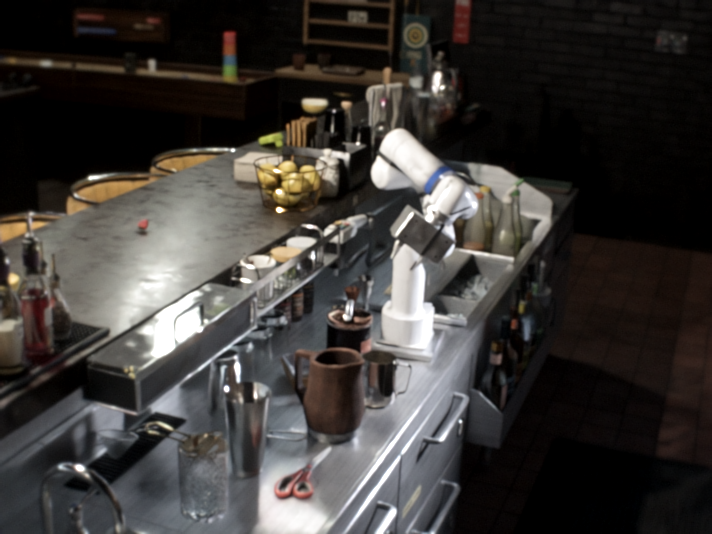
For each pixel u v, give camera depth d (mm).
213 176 2934
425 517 2448
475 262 3246
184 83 6406
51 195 6662
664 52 5832
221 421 2094
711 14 5662
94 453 1926
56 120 7645
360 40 6506
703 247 6077
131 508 1754
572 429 3773
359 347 2324
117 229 2386
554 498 3279
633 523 3144
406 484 2210
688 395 4096
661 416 3901
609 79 6002
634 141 6053
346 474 1912
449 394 2473
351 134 3035
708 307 5140
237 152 3262
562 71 6097
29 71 6847
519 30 6123
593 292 5288
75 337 1727
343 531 1813
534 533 3075
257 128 7003
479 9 6178
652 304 5148
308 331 2592
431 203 2281
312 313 2715
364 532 1953
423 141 3540
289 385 2279
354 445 2024
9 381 1548
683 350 4565
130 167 7502
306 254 2302
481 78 6305
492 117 6351
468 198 2281
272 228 2451
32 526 1675
